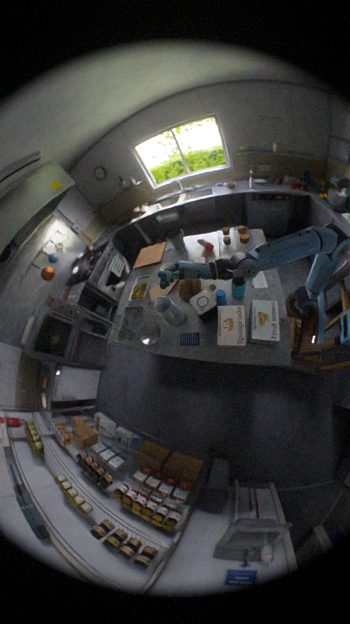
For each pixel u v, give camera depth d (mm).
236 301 683
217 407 1208
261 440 868
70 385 1405
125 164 1226
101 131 532
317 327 477
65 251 1708
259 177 1137
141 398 1564
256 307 529
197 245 974
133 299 989
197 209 1590
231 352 597
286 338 508
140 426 1401
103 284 1922
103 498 368
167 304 720
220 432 1074
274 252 259
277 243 253
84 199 1742
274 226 1464
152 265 1081
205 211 1600
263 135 503
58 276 1669
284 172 887
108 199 1872
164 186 1648
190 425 1219
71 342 1443
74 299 1551
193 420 1234
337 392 597
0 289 809
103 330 2183
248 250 775
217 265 320
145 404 1511
